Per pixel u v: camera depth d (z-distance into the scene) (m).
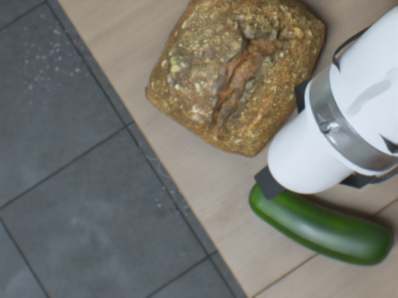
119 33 0.951
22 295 1.755
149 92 0.903
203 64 0.865
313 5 0.956
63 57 1.812
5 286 1.757
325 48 0.950
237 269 0.922
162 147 0.937
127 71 0.946
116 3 0.955
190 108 0.875
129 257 1.765
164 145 0.937
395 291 0.920
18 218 1.773
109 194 1.779
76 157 1.788
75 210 1.775
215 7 0.881
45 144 1.791
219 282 1.760
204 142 0.938
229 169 0.934
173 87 0.880
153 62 0.948
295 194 0.904
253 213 0.929
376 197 0.932
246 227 0.927
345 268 0.923
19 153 1.788
